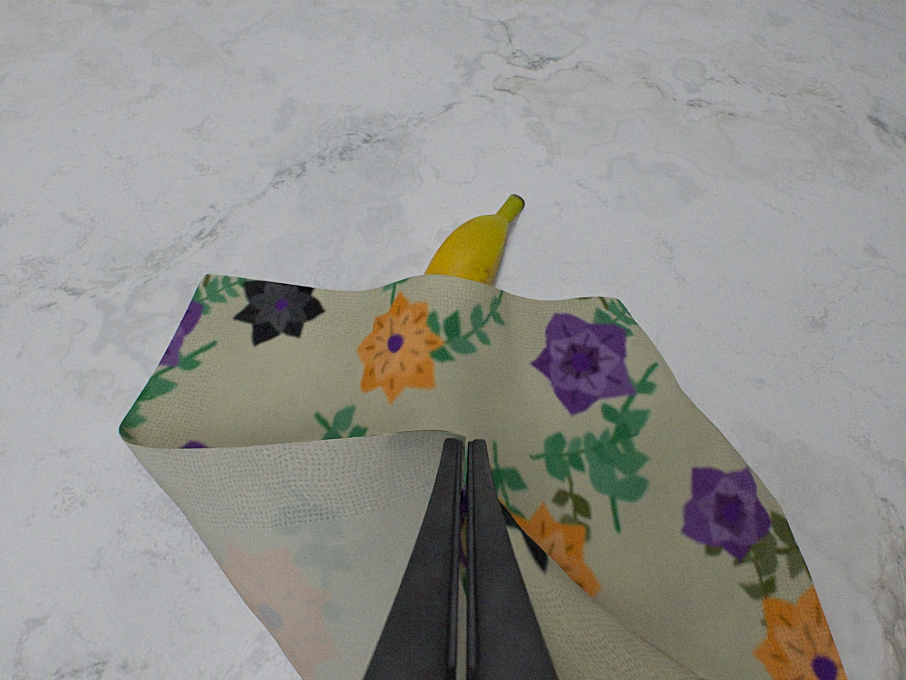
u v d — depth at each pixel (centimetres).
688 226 22.3
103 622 13.4
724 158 24.8
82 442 15.7
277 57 26.5
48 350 17.2
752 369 18.7
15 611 13.3
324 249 20.2
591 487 15.6
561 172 23.5
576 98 26.5
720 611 14.4
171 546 14.4
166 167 22.0
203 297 18.6
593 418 16.6
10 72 24.5
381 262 20.1
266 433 16.2
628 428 16.2
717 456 15.6
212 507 11.6
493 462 14.1
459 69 27.1
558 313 18.6
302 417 16.3
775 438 17.4
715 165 24.5
